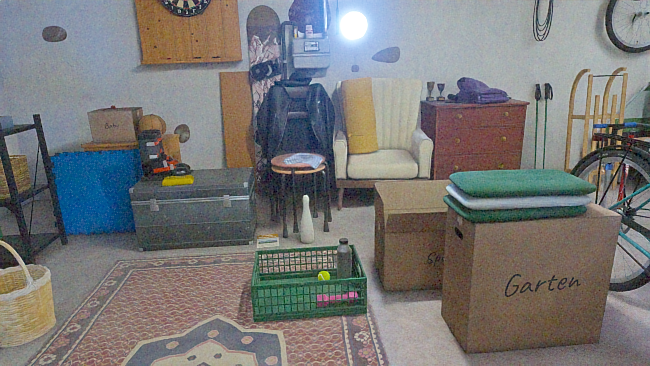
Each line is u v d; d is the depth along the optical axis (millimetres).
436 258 2175
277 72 3675
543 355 1722
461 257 1723
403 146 3668
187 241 2802
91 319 2056
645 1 3828
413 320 1977
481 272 1635
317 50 3534
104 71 3674
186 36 3578
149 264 2600
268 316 1993
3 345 1880
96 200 3077
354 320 1981
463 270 1709
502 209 1596
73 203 3069
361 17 3815
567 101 4041
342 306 2009
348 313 2021
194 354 1786
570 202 1578
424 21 3743
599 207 1708
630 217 2094
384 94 3688
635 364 1657
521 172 1748
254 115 3871
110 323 2019
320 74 3809
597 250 1653
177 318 2041
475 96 3592
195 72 3729
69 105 3733
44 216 3516
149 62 3538
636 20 3871
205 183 2750
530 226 1597
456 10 3736
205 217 2764
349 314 2023
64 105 3730
